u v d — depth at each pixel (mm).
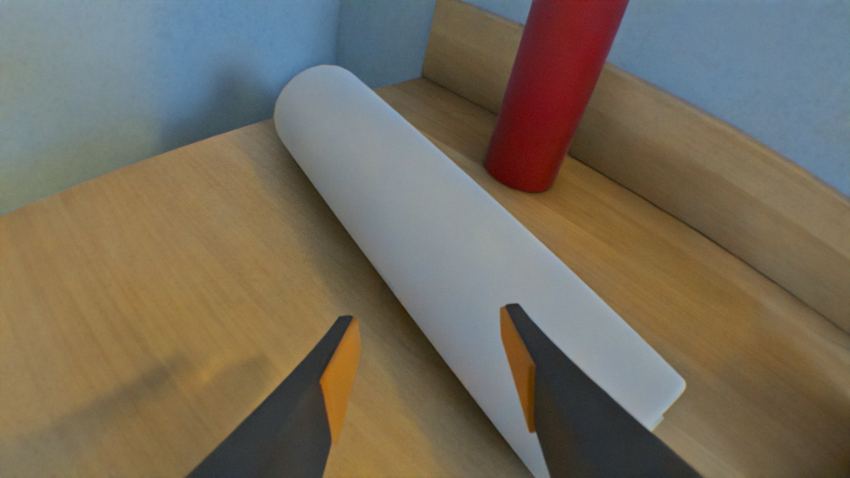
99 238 208
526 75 265
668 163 314
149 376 163
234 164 274
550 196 313
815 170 267
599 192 332
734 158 280
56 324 168
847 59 227
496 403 148
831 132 251
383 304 214
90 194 230
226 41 422
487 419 178
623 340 140
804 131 263
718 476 171
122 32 338
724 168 287
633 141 325
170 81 400
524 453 143
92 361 161
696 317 247
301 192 265
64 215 214
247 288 205
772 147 283
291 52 492
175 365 169
